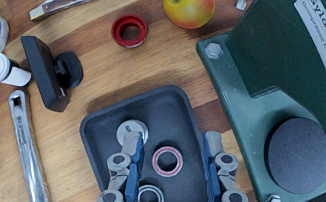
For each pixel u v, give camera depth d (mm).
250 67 241
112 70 332
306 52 129
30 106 357
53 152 369
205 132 190
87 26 319
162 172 347
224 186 158
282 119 294
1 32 311
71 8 314
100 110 326
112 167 174
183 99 311
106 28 318
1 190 394
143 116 340
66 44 329
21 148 359
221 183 160
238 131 307
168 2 258
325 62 114
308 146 281
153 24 310
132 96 338
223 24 298
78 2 301
